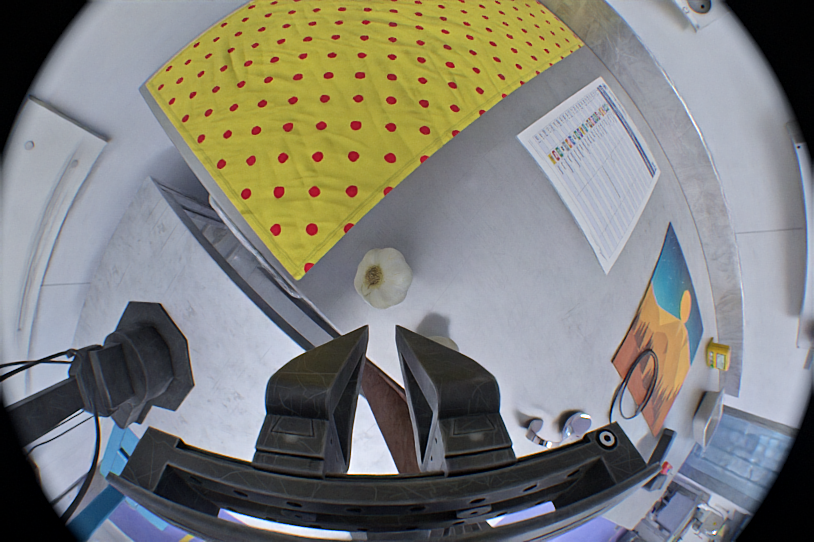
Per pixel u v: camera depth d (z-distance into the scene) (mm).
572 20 261
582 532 1554
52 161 114
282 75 207
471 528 125
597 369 283
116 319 296
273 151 210
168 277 323
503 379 256
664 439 330
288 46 206
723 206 254
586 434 57
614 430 56
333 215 222
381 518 56
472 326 247
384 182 230
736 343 339
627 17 188
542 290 261
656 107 270
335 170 222
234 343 347
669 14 121
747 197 199
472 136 245
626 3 166
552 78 266
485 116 247
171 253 323
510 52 253
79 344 265
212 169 199
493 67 247
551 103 264
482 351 250
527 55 258
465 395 67
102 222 299
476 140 245
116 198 307
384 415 276
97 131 178
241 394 349
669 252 315
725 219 263
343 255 226
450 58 238
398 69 228
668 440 318
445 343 205
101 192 259
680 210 331
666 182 319
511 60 253
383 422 271
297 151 215
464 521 58
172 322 321
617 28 210
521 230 255
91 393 130
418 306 238
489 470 53
